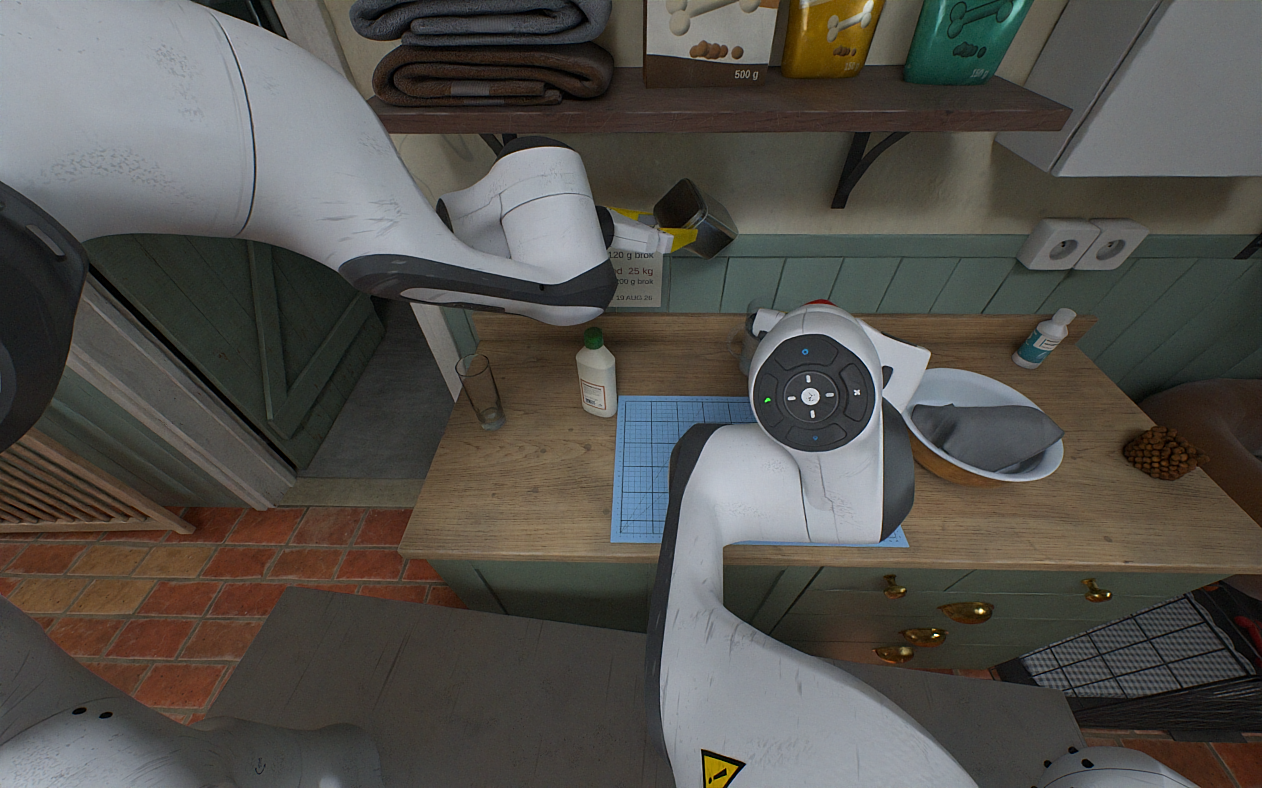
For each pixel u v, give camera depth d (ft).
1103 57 1.741
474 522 2.285
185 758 0.910
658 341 3.255
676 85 1.798
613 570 2.429
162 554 5.062
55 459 3.943
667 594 0.805
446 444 2.630
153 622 4.567
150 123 0.598
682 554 0.889
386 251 0.900
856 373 0.830
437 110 1.625
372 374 7.055
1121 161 1.886
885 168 2.425
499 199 1.364
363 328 7.085
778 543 2.182
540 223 1.322
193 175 0.656
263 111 0.688
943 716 1.858
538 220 1.322
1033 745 1.789
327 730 1.718
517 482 2.446
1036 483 2.407
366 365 7.149
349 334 6.615
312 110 0.746
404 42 1.504
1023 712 1.864
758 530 1.092
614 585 2.670
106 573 4.919
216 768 0.937
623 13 1.972
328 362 6.144
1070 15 1.877
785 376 0.879
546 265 1.311
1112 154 1.866
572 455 2.566
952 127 1.602
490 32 1.485
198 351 4.368
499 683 1.955
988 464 2.382
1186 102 1.725
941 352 3.140
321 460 5.928
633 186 2.524
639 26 2.005
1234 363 3.373
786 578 2.456
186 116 0.621
